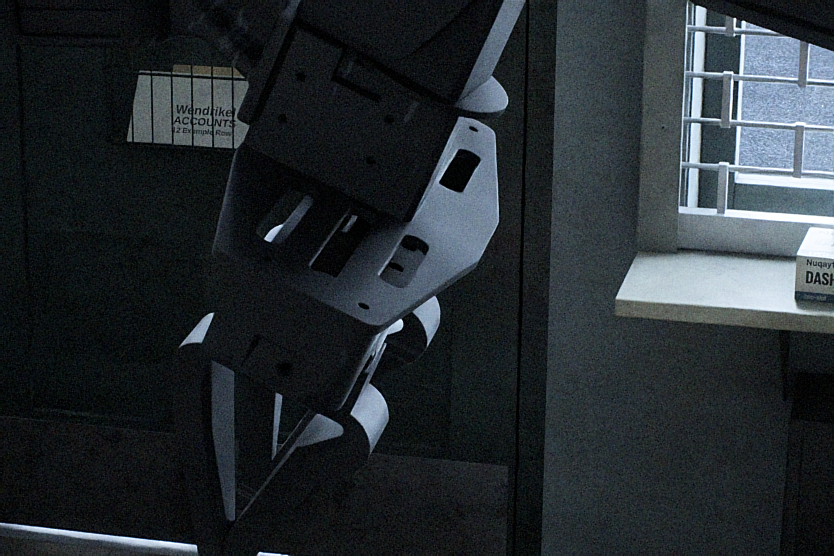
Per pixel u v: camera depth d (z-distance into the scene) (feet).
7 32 1.855
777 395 10.560
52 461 11.681
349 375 1.718
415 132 1.845
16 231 11.344
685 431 10.713
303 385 1.723
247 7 1.879
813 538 9.922
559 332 10.707
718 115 10.684
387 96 1.839
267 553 11.632
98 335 11.464
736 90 10.630
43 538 11.782
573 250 10.573
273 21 1.879
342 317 1.696
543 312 10.853
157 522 11.649
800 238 10.126
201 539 1.990
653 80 9.990
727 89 10.036
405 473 11.257
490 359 10.983
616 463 10.838
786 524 9.931
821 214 10.714
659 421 10.727
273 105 1.862
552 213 10.543
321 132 1.862
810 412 9.870
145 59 10.970
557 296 10.657
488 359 10.986
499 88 1.899
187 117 10.840
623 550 10.963
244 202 1.787
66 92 11.112
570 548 11.022
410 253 1.950
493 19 1.799
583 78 10.321
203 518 1.968
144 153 11.116
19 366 11.565
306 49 1.839
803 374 10.319
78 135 11.166
